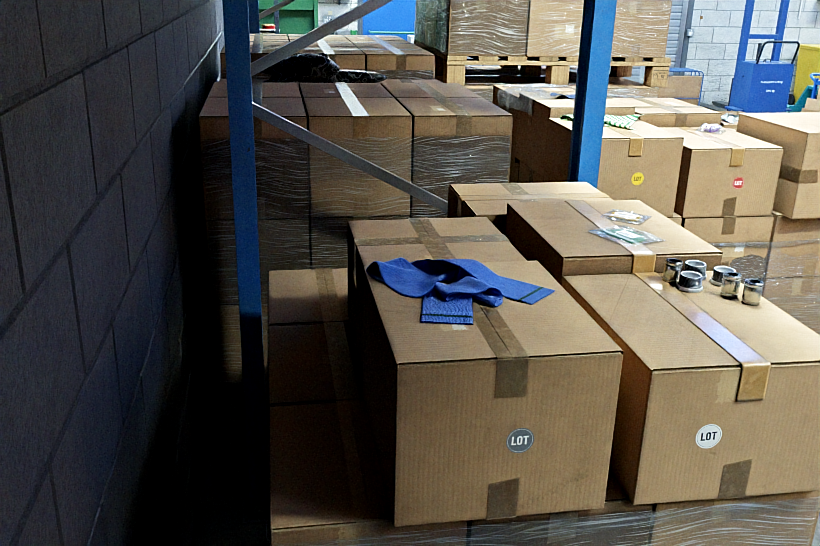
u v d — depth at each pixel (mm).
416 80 3621
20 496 926
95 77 1397
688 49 11557
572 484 1271
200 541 2597
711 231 2880
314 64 3218
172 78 2499
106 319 1418
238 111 2236
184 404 2533
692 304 1473
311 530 1242
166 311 2185
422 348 1195
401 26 10932
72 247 1198
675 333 1352
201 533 2634
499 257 1697
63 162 1165
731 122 4255
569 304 1370
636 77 11513
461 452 1215
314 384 1667
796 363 1268
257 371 2516
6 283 902
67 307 1162
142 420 1747
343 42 4260
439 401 1178
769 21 11617
